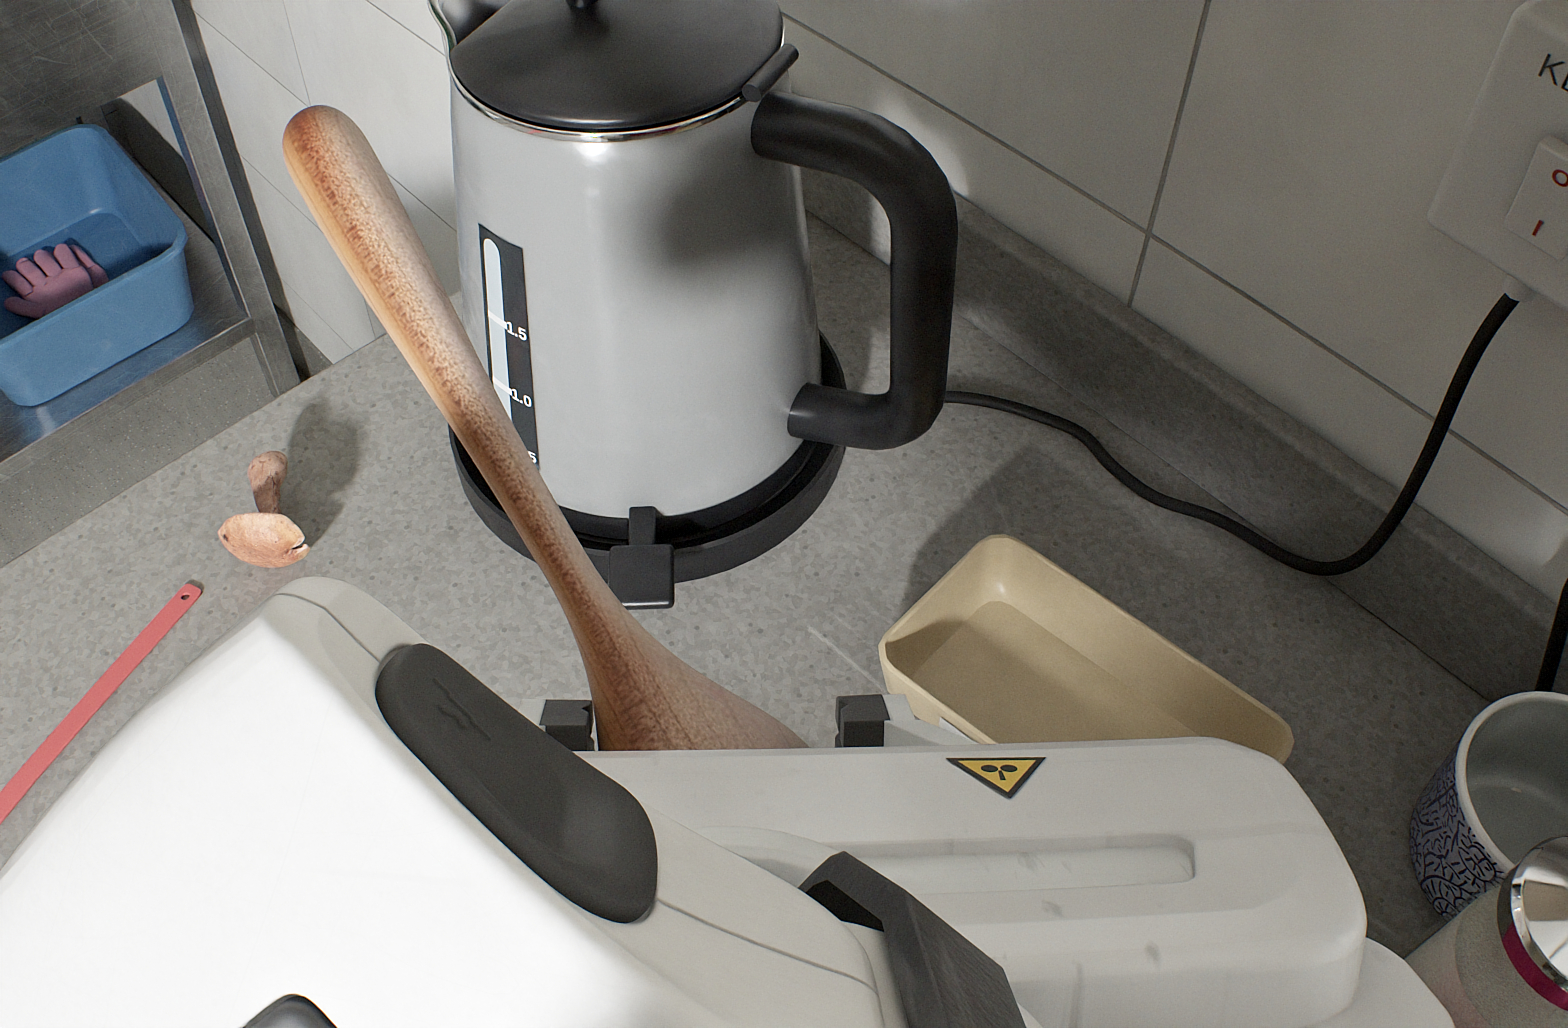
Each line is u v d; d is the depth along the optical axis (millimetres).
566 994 107
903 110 657
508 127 444
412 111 1105
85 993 113
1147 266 594
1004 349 678
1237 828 211
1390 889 506
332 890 109
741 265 496
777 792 224
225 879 110
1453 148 448
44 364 1540
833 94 690
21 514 1730
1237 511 614
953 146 645
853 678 561
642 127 439
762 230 495
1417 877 496
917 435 546
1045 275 625
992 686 557
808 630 575
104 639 563
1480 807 513
